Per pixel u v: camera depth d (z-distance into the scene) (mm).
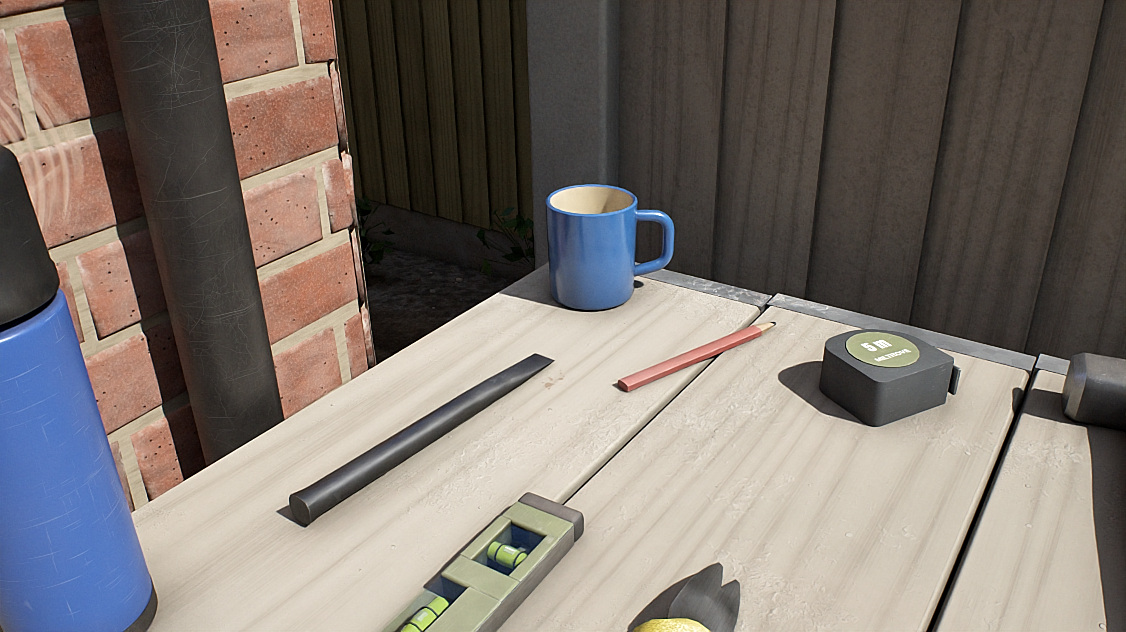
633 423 654
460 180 2639
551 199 812
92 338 633
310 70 737
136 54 543
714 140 901
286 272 768
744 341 754
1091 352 776
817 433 637
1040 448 614
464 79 2483
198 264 607
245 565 526
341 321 839
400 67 2603
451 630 457
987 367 713
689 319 796
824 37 799
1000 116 746
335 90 761
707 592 479
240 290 631
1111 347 764
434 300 2576
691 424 650
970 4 728
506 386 685
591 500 576
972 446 618
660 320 796
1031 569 510
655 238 994
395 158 2755
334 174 783
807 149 850
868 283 871
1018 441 622
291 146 737
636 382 692
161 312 675
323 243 796
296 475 604
